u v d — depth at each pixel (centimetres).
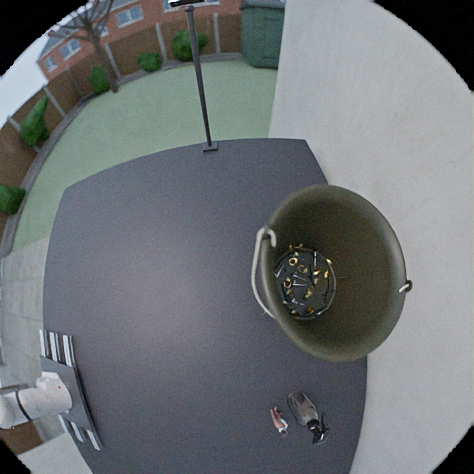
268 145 62.5
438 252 21.2
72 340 42.8
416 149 20.5
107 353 42.5
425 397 15.8
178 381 40.7
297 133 83.5
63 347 42.0
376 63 15.4
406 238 31.8
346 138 46.5
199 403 38.8
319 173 58.2
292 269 48.0
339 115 44.5
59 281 49.3
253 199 55.0
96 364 41.2
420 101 11.6
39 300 132.3
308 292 45.3
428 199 21.9
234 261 49.7
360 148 41.5
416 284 28.8
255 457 31.8
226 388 40.1
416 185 24.6
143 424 35.6
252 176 57.7
